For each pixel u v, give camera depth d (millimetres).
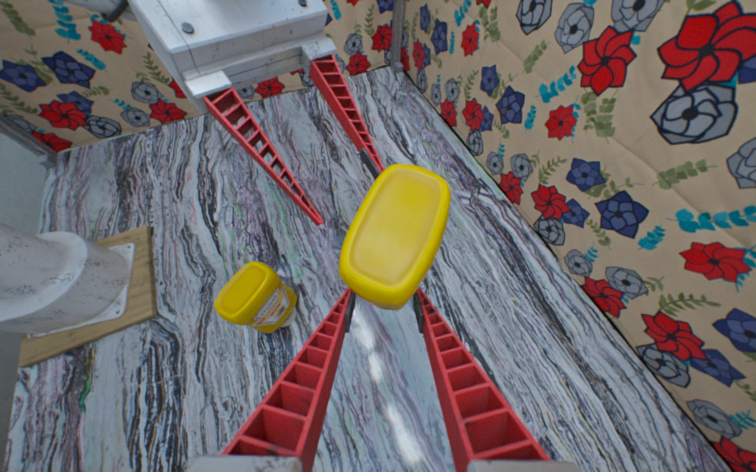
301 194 182
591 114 332
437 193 124
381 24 635
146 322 410
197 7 153
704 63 235
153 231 482
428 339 120
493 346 399
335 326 122
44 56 447
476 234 487
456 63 522
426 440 346
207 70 166
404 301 121
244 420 354
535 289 440
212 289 434
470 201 520
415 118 628
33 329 366
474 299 432
